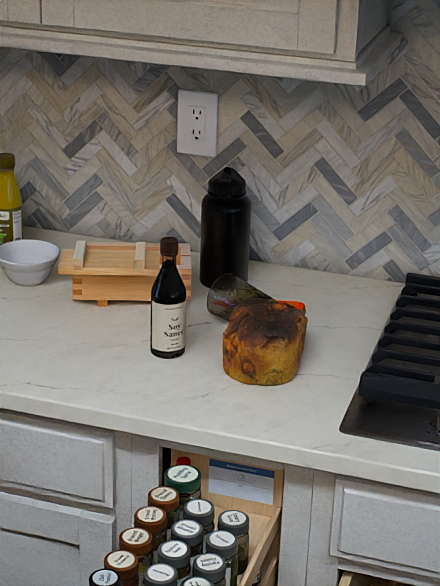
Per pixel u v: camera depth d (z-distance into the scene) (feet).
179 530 5.578
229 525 5.630
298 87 7.207
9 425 6.246
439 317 6.682
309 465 5.705
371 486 5.746
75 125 7.756
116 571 5.186
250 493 6.163
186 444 6.038
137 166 7.734
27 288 7.249
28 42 6.469
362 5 6.125
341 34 6.016
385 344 6.444
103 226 7.983
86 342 6.619
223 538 5.533
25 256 7.436
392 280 7.505
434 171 7.153
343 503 5.810
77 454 6.184
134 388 6.163
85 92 7.643
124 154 7.729
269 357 6.130
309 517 5.983
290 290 7.346
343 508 5.819
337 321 6.967
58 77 7.662
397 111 7.080
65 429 6.169
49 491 6.360
